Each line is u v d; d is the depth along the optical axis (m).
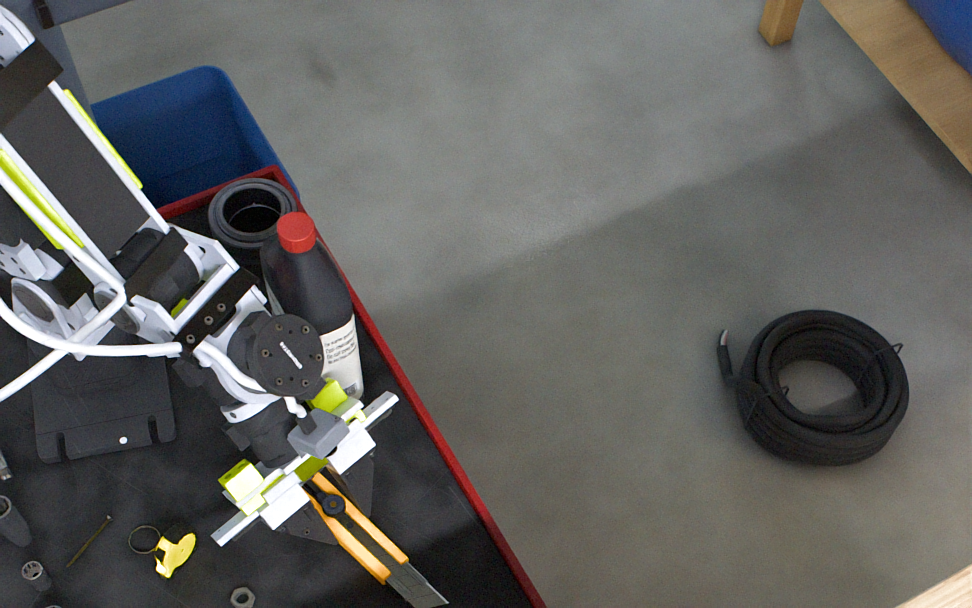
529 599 1.050
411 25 2.625
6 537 1.012
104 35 2.551
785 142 2.565
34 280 0.924
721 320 2.363
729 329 2.355
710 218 2.465
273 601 1.032
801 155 2.554
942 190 2.544
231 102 1.977
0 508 1.000
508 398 2.254
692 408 2.275
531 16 2.662
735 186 2.505
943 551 2.191
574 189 2.469
